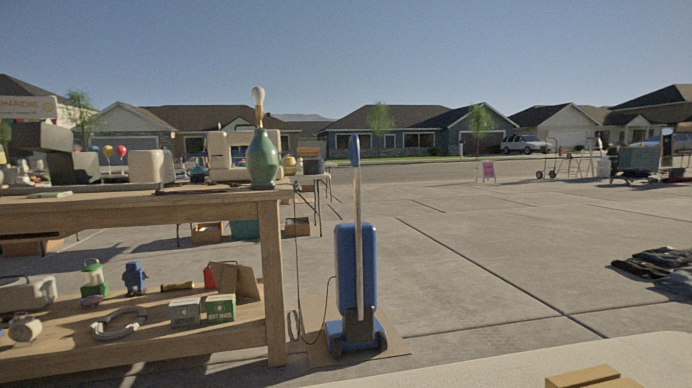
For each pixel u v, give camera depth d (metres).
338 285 1.658
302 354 1.732
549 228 4.155
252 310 1.757
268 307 1.581
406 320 2.046
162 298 1.925
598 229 4.044
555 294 2.336
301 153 6.567
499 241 3.659
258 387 1.496
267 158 1.484
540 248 3.372
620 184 8.216
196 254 3.472
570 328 1.903
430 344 1.788
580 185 8.234
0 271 3.112
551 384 0.375
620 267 2.768
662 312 2.062
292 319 2.095
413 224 4.575
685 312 2.059
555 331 1.877
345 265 1.627
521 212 5.175
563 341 1.780
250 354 1.742
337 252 1.635
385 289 2.505
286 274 2.859
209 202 1.417
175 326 1.589
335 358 1.681
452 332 1.900
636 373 0.436
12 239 1.388
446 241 3.719
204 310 1.768
